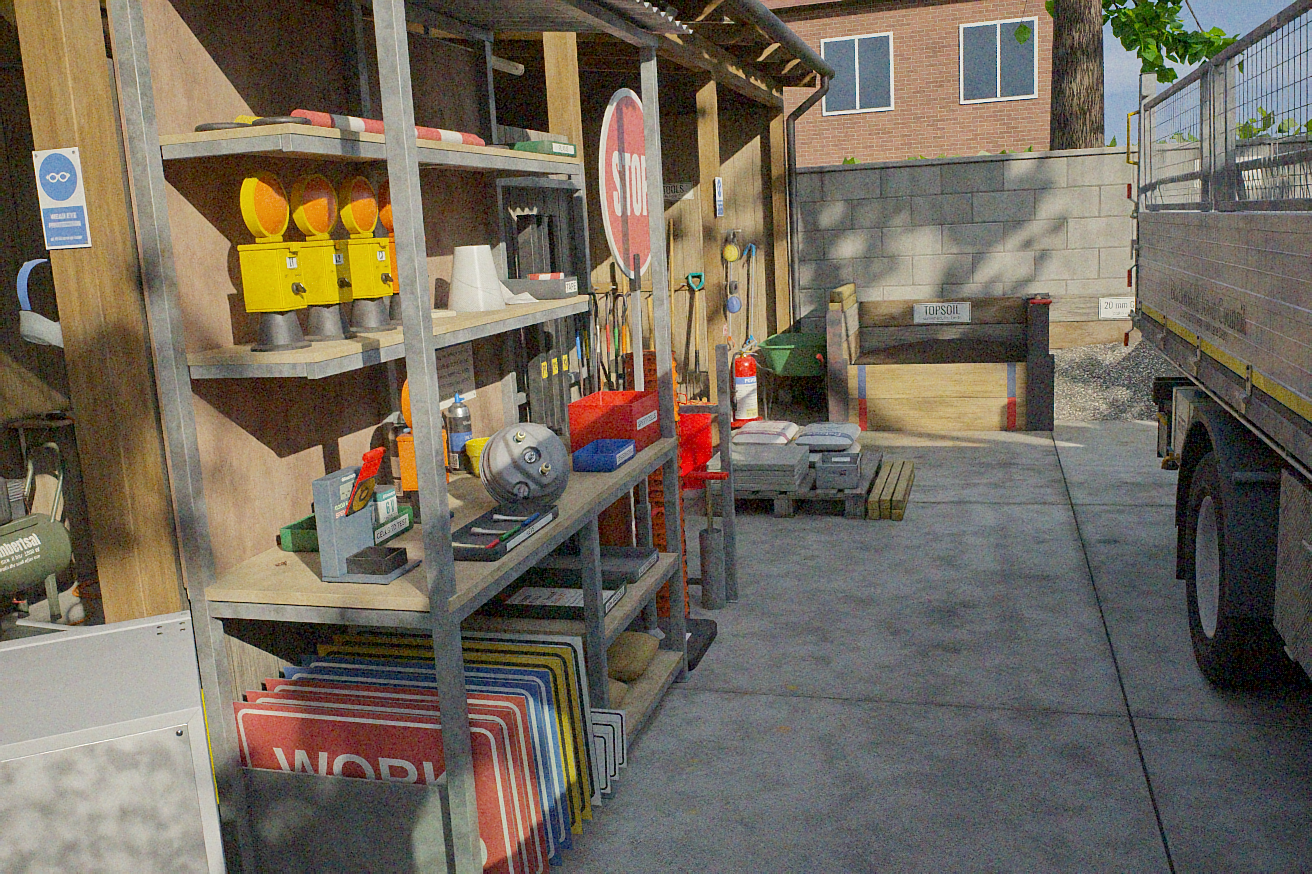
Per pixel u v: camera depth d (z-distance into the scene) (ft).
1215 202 10.426
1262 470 9.893
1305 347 7.255
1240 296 9.071
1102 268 27.140
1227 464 10.012
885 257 28.519
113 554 6.829
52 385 16.397
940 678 11.625
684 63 19.748
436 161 8.275
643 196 12.306
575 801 8.277
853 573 15.222
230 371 6.958
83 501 16.970
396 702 7.322
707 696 11.507
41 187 6.443
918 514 18.024
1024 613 13.352
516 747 7.177
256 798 7.573
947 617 13.367
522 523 8.214
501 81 30.313
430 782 7.205
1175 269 12.242
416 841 7.273
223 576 7.424
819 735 10.494
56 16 6.209
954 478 20.321
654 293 11.206
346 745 7.302
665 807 9.342
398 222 6.305
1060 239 27.281
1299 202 7.595
